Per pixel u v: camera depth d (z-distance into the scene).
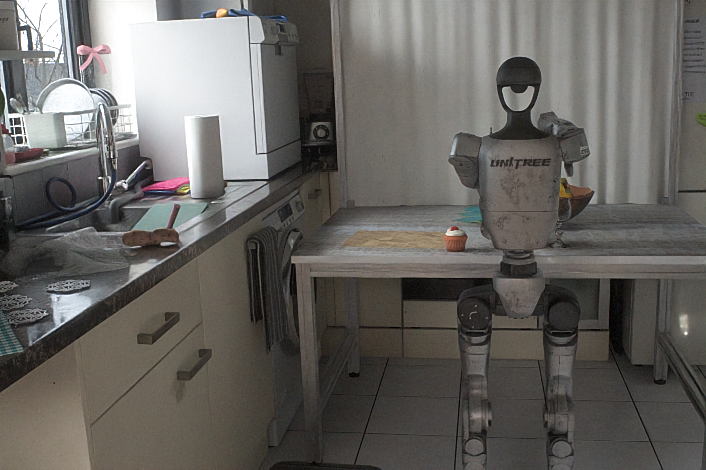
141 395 1.651
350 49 3.155
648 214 2.880
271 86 2.940
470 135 2.009
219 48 2.819
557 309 2.044
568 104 3.058
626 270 2.327
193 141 2.548
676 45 2.912
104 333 1.491
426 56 3.112
